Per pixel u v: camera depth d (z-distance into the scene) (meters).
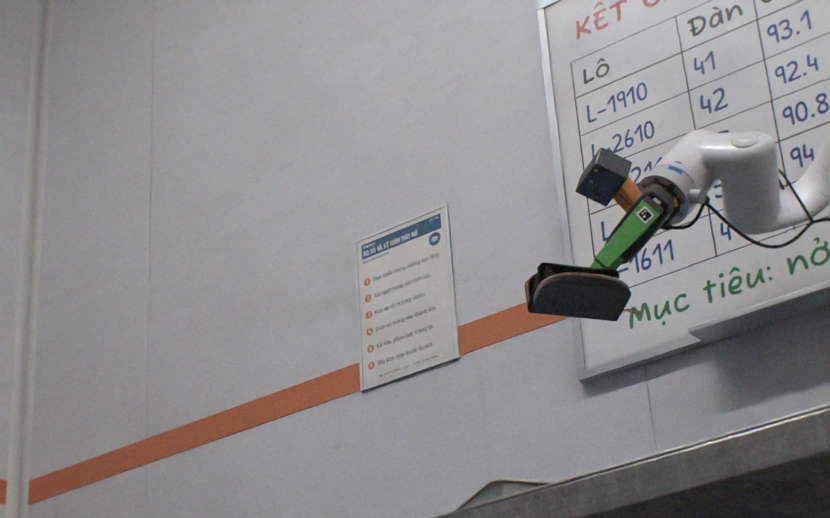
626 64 2.764
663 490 1.581
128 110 3.663
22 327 3.628
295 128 3.279
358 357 2.964
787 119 2.522
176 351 3.291
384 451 2.851
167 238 3.426
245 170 3.336
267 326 3.144
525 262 2.786
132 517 3.214
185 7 3.651
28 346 3.613
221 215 3.338
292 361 3.069
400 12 3.191
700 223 2.563
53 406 3.489
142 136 3.598
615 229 2.045
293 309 3.113
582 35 2.848
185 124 3.513
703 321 2.502
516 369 2.724
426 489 2.763
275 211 3.236
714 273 2.517
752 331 2.459
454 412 2.779
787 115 2.524
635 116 2.715
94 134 3.717
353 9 3.284
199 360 3.237
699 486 1.561
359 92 3.192
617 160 2.032
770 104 2.551
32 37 3.956
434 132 3.025
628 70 2.757
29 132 3.843
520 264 2.792
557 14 2.902
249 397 3.112
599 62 2.803
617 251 1.933
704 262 2.535
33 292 3.666
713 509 1.685
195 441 3.167
